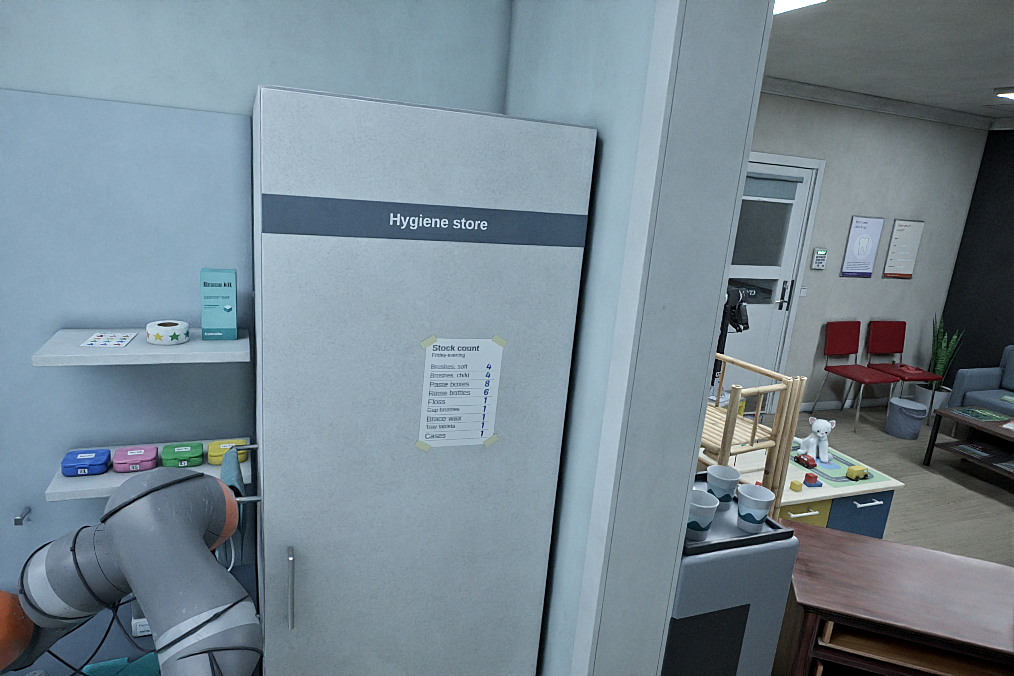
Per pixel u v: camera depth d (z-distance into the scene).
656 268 1.063
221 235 1.458
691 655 1.338
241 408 1.573
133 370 1.463
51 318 1.378
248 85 1.407
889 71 4.176
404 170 1.054
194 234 1.438
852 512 3.176
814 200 5.243
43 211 1.324
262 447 1.105
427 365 1.157
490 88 1.603
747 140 1.064
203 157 1.405
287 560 1.154
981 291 5.879
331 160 1.009
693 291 1.103
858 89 4.892
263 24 1.388
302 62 1.434
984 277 5.853
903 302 5.965
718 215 1.081
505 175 1.120
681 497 1.216
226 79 1.389
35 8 1.241
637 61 1.082
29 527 1.466
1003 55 3.530
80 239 1.360
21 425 1.408
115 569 1.000
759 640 1.408
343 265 1.057
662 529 1.219
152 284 1.432
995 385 5.465
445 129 1.062
